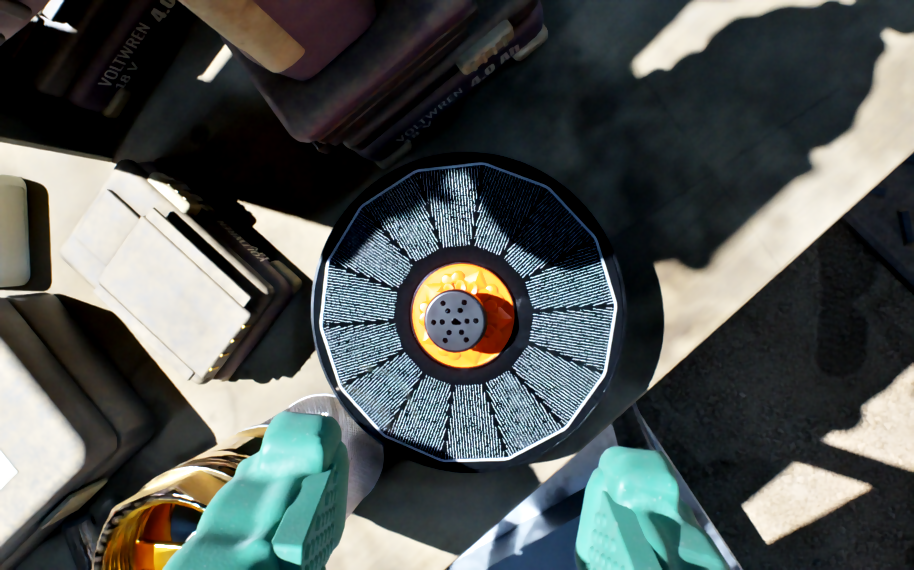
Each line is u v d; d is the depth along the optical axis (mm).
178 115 360
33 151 378
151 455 383
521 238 298
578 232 294
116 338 380
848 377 1114
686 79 313
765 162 311
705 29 310
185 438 378
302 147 350
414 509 357
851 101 302
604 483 132
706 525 1041
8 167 382
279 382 364
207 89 356
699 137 315
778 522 1156
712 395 1156
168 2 339
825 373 1120
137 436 358
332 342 319
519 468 345
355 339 317
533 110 327
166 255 319
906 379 1099
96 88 341
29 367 325
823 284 1108
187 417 376
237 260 327
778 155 309
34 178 380
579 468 1057
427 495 355
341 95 251
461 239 303
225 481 230
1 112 310
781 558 1161
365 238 311
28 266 382
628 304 328
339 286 316
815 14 301
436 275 308
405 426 316
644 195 322
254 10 185
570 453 340
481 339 305
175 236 318
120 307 326
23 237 379
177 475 233
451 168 301
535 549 978
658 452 135
